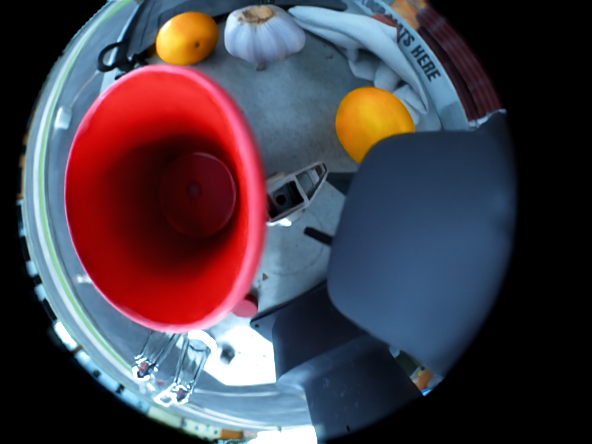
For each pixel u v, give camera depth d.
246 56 0.079
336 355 0.065
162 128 0.078
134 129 0.065
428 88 0.130
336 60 0.129
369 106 0.076
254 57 0.079
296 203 0.118
